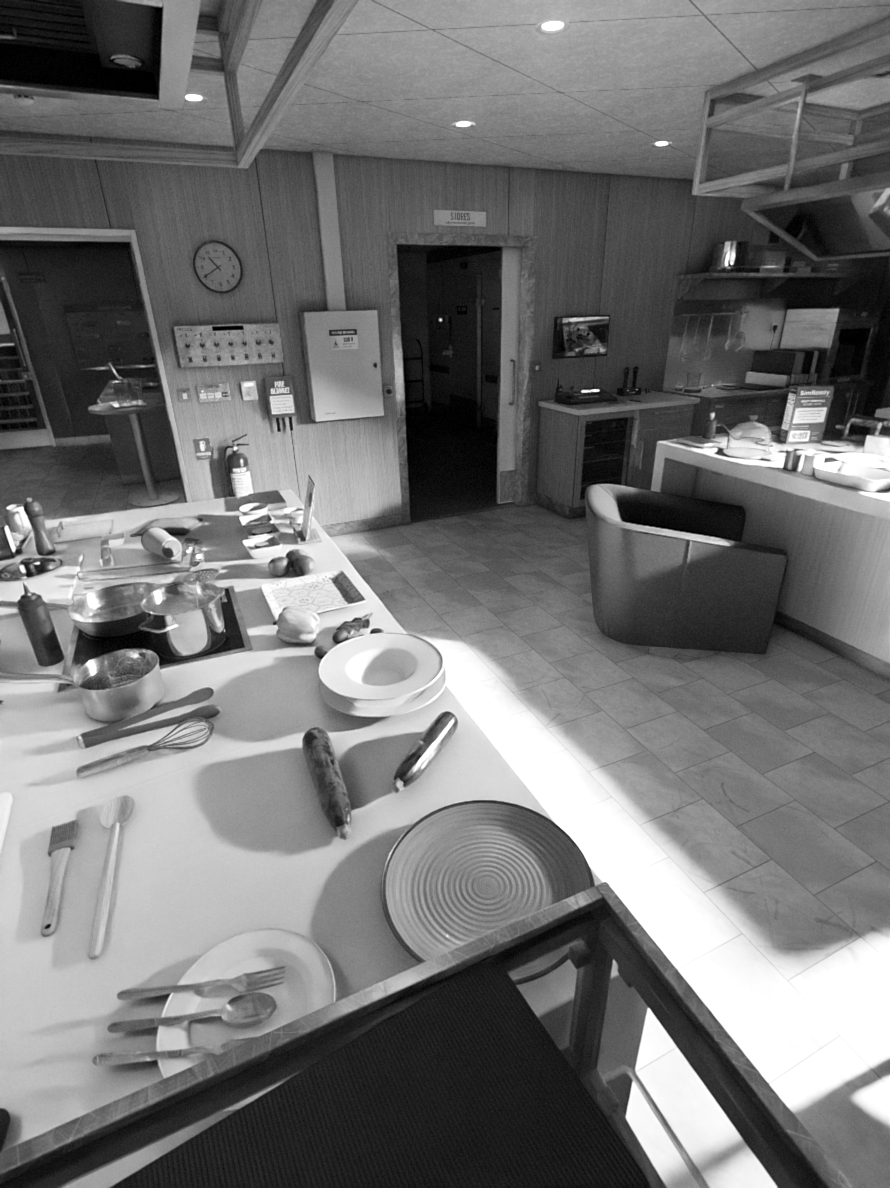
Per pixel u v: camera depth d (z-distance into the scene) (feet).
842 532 9.677
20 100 8.458
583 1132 1.327
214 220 12.370
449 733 3.701
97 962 2.542
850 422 11.514
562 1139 1.316
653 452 17.033
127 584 5.586
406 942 2.515
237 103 7.073
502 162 13.874
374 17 6.814
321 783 3.280
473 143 12.194
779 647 10.491
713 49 7.896
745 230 17.665
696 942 5.699
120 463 21.047
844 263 18.468
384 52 7.754
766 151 13.414
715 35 7.480
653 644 9.989
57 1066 2.193
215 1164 1.290
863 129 11.832
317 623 4.934
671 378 18.619
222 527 7.633
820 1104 4.534
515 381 16.936
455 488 20.083
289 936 2.570
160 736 3.890
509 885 2.806
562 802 7.335
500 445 17.525
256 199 12.524
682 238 16.922
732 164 14.623
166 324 12.724
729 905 6.041
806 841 6.732
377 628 4.951
